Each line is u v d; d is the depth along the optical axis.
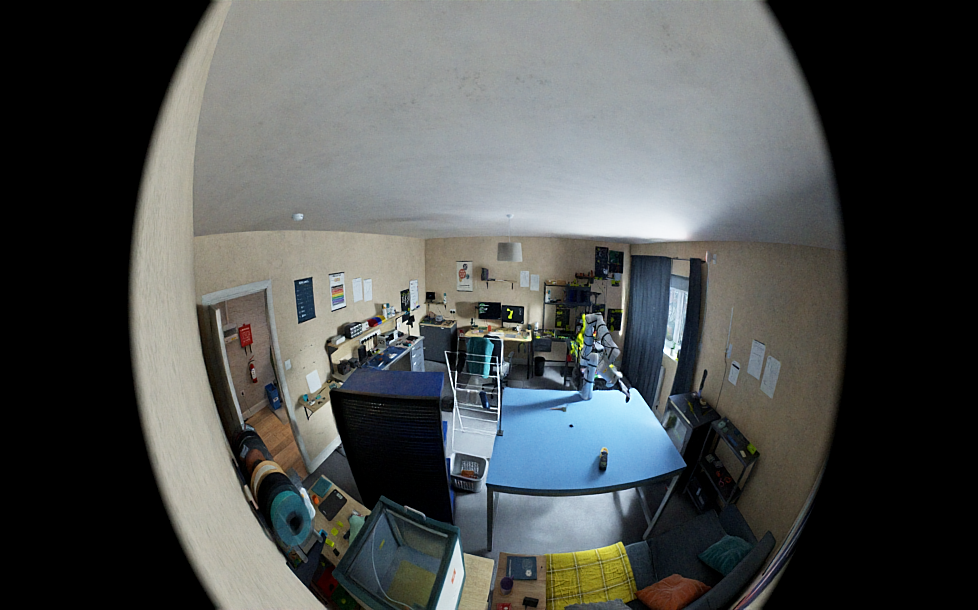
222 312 1.468
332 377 2.366
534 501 1.924
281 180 0.599
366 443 1.395
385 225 2.555
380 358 2.940
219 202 0.376
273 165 0.459
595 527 1.481
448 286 5.259
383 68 0.312
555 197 1.444
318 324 2.153
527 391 2.332
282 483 0.363
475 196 1.516
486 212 2.126
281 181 0.607
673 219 1.335
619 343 4.605
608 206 1.465
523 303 4.955
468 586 0.688
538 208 1.853
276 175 0.536
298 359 1.795
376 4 0.161
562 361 4.914
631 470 1.147
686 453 1.348
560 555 1.052
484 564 0.813
